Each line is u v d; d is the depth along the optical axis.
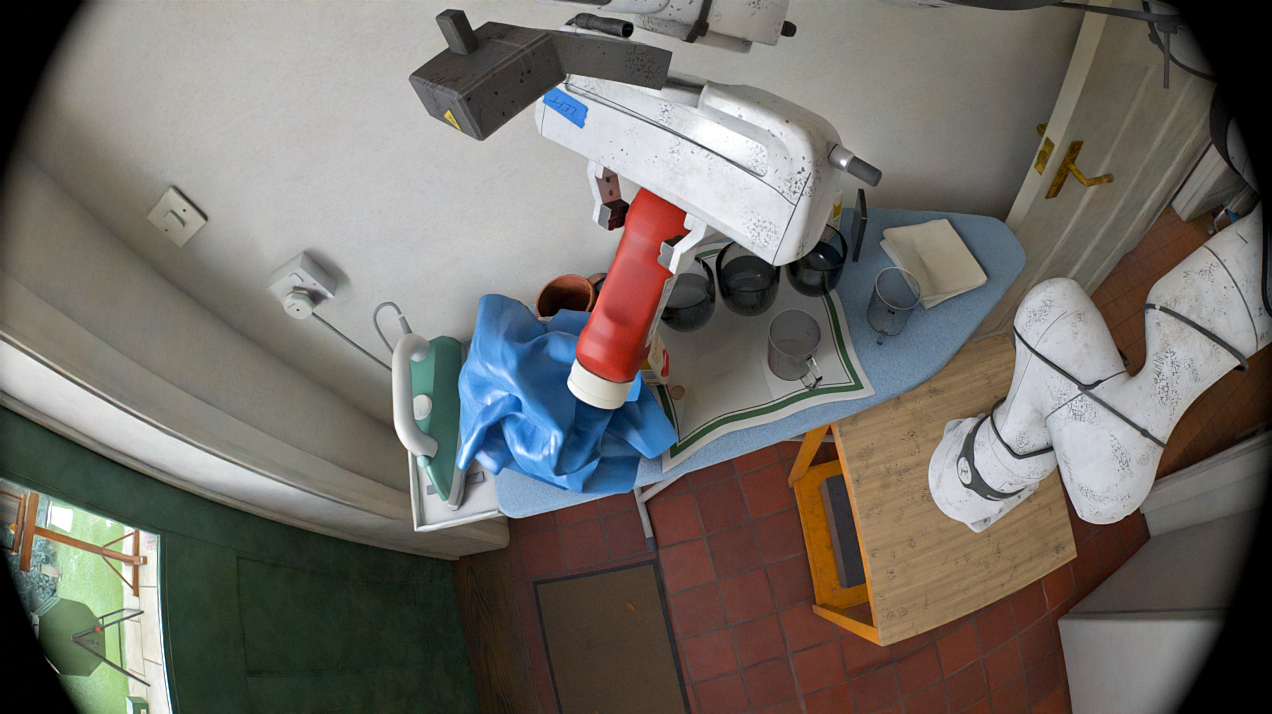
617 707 1.178
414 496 0.690
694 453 0.609
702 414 0.629
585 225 0.711
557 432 0.456
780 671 1.131
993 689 0.876
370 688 0.857
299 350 0.765
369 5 0.331
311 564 0.882
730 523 1.378
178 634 0.438
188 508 0.589
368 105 0.436
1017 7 0.076
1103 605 0.711
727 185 0.221
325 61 0.365
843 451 0.664
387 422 1.089
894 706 0.972
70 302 0.291
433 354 0.716
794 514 1.340
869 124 0.623
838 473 1.222
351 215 0.563
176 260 0.480
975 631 0.996
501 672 1.296
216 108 0.340
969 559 0.532
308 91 0.386
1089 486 0.254
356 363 0.853
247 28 0.283
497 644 1.345
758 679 1.136
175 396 0.468
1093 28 0.293
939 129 0.641
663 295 0.320
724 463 1.466
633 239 0.301
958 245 0.626
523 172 0.595
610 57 0.168
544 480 0.603
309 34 0.328
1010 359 0.639
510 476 0.654
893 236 0.661
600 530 1.461
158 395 0.434
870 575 0.574
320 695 0.696
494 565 1.475
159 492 0.528
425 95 0.143
